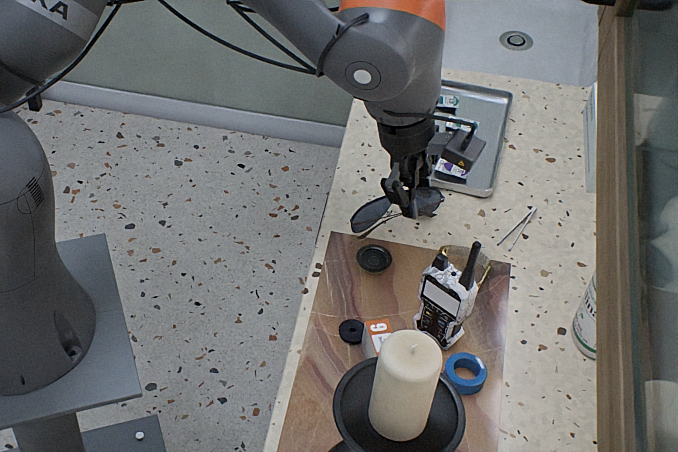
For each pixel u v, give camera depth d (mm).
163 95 2808
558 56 1917
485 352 1230
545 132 1509
